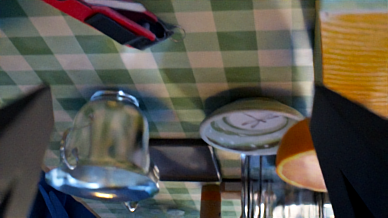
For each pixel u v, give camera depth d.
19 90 0.473
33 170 0.099
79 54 0.416
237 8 0.355
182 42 0.393
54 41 0.402
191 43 0.394
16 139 0.091
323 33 0.256
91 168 0.474
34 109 0.098
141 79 0.443
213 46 0.395
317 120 0.106
